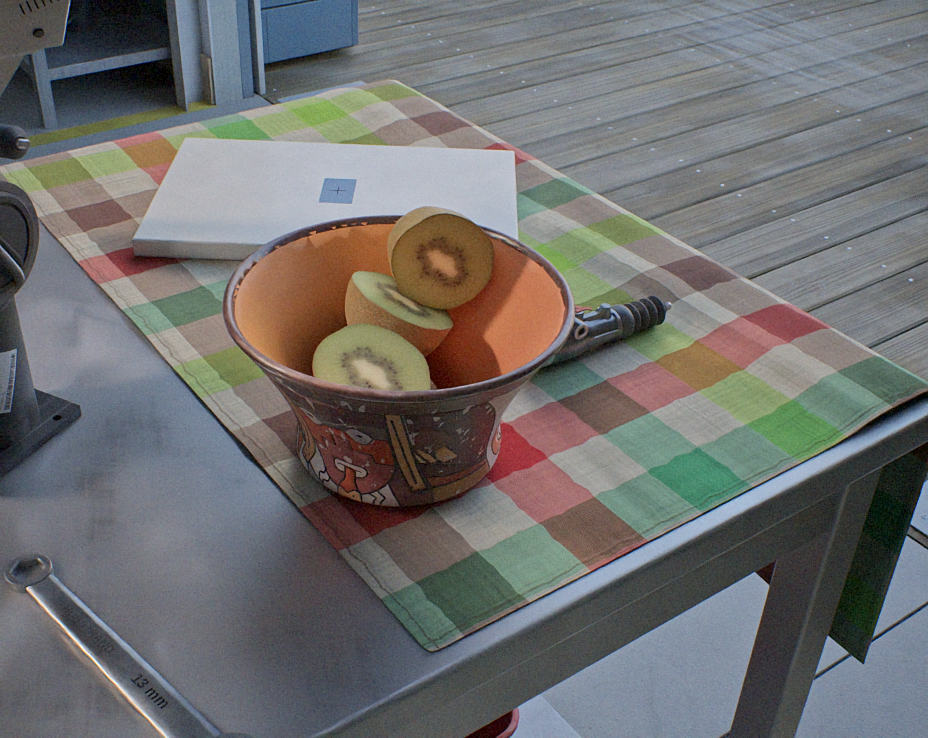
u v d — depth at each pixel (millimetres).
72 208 847
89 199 859
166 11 2987
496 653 524
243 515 587
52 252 798
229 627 526
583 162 2706
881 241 2423
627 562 567
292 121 983
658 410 667
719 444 643
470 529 581
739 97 3055
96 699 491
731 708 1421
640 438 646
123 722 482
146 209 850
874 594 803
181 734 472
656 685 1447
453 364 647
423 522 584
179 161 884
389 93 1028
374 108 995
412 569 557
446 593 545
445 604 539
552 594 548
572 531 582
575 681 1448
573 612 546
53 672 502
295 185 857
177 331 718
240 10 2823
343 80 3082
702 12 3626
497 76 3128
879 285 2273
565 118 2906
